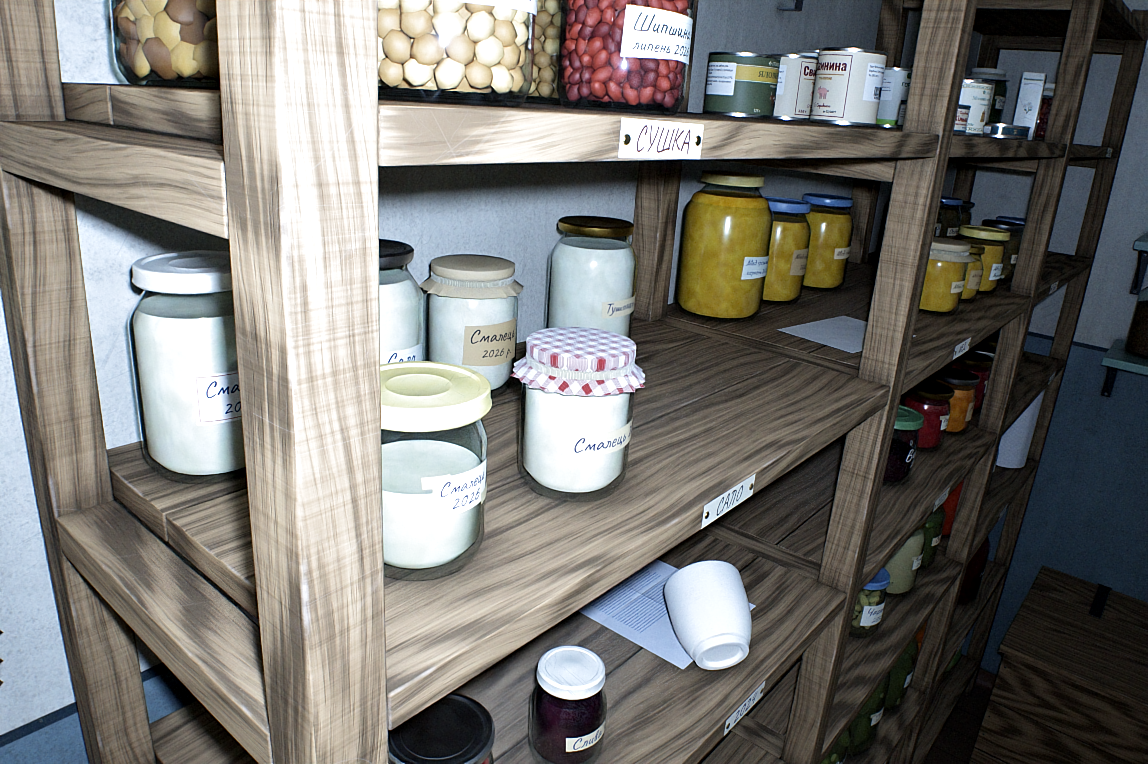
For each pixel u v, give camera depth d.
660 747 0.773
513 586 0.514
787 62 1.159
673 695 0.844
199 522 0.559
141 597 0.513
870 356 0.961
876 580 1.432
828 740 1.213
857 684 1.340
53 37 0.515
